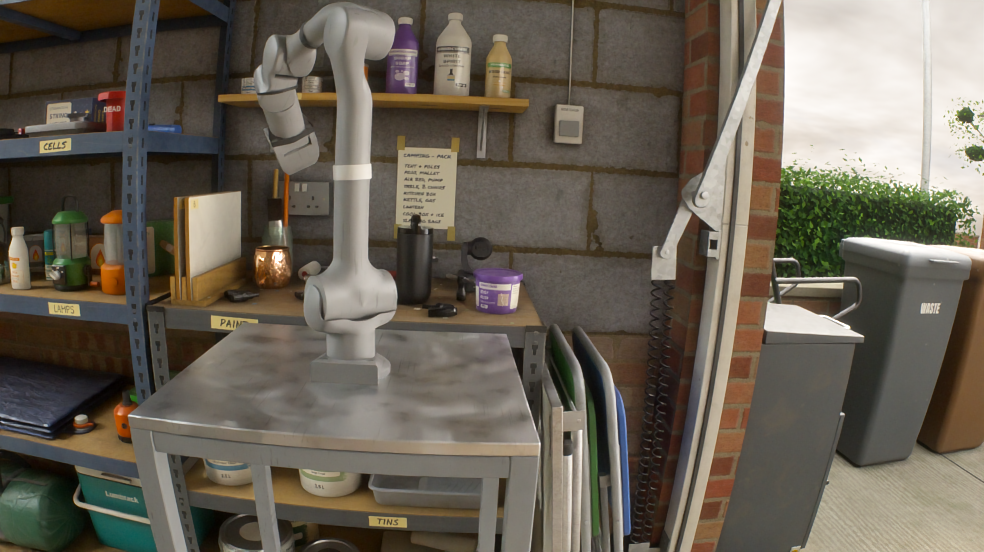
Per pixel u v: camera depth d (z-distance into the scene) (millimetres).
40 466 1575
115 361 1520
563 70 1435
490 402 685
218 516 1577
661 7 1412
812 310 2542
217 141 1380
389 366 766
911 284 1950
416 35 1405
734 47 1210
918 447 2296
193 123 1415
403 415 633
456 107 1380
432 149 1455
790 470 1502
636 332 1562
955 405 2117
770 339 1419
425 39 1408
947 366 2175
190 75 1392
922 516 1716
